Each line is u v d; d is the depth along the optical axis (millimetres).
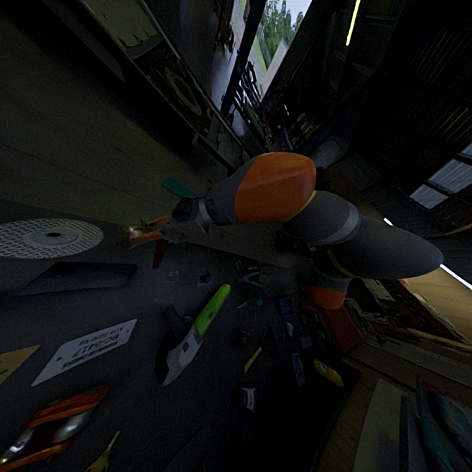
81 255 373
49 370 313
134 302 396
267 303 807
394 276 308
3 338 304
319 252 501
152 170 1556
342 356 1296
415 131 4263
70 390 320
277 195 166
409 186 5115
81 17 1257
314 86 10573
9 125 1072
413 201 5112
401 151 4661
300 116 10944
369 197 5907
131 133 1589
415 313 4101
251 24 2797
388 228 312
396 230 307
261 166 169
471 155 3866
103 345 347
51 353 318
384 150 5598
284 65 9900
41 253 347
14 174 976
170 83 1772
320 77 9946
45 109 1218
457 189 4205
